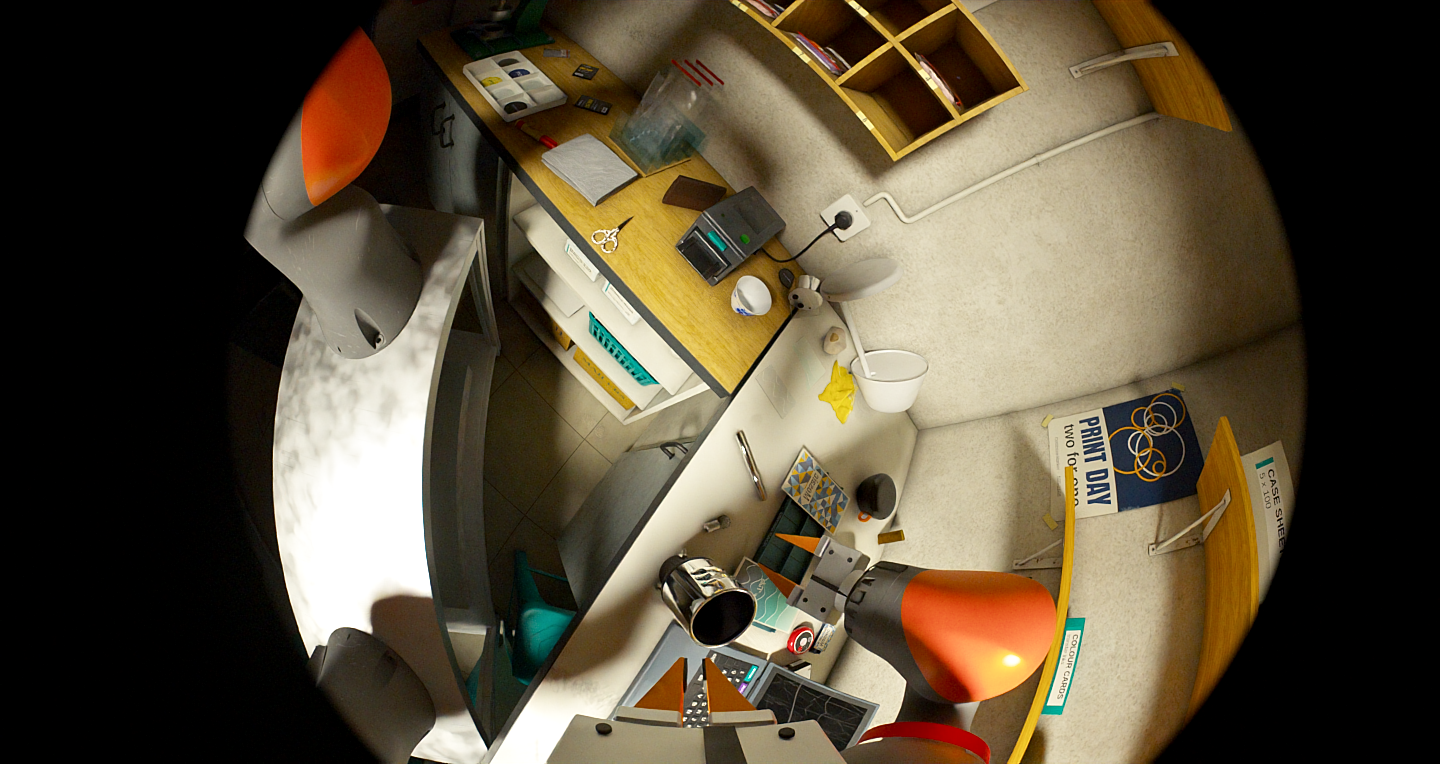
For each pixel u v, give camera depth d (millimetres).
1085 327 521
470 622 593
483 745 162
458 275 388
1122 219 326
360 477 218
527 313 1037
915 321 778
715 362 596
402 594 212
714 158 694
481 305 661
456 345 805
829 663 589
